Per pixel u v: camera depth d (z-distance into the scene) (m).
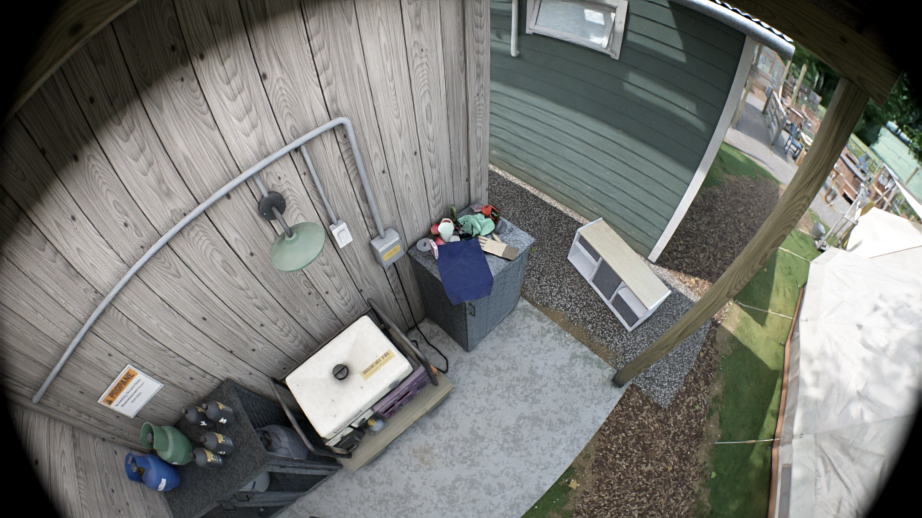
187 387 1.029
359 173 1.230
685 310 2.397
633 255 2.332
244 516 1.243
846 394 0.842
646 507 1.430
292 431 1.683
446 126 1.474
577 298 2.561
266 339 1.350
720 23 1.055
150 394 0.829
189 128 0.630
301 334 1.531
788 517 0.681
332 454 1.291
